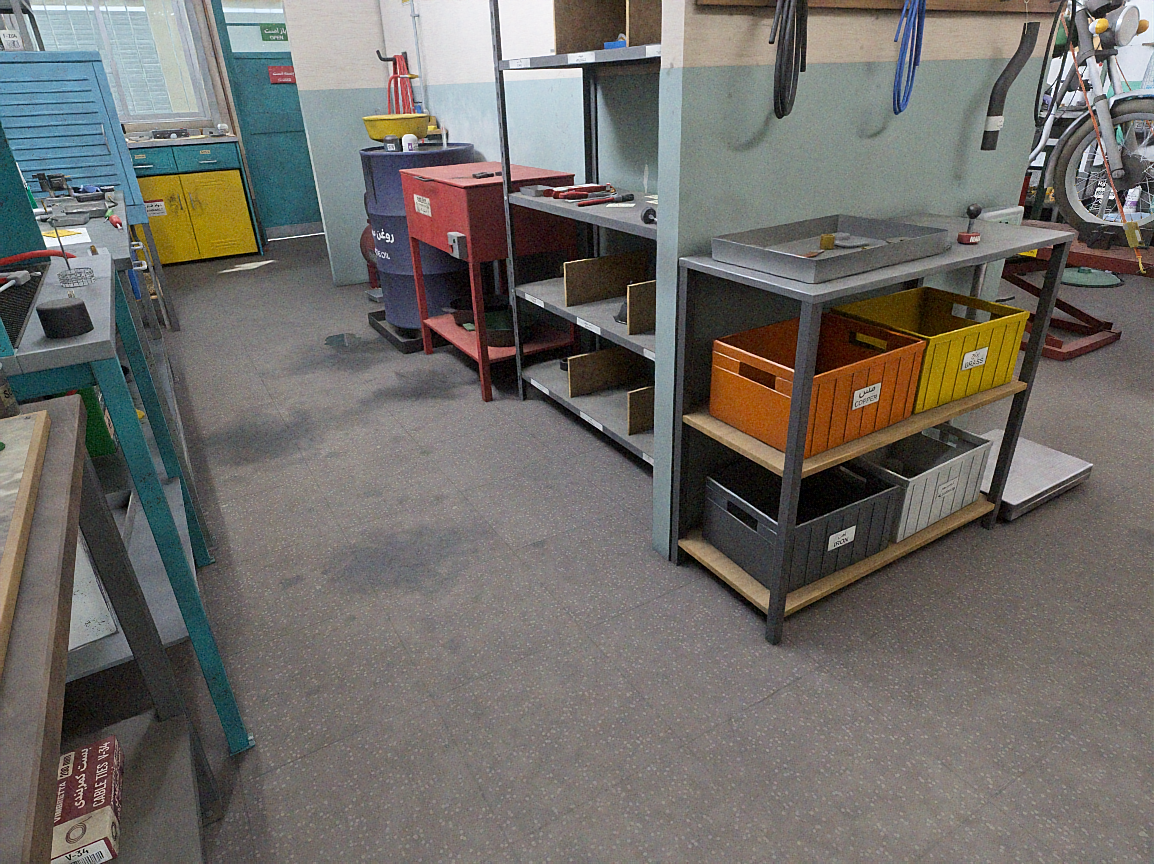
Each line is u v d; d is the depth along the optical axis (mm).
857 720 1484
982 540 2035
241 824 1320
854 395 1541
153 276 4003
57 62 3452
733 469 1892
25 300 1312
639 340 2199
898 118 1826
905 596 1829
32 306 1272
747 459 2015
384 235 3576
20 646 560
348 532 2184
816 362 1904
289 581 1974
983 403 1789
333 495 2389
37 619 588
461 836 1284
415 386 3242
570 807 1328
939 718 1481
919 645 1672
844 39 1641
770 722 1487
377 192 3485
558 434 2746
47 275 1495
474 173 2863
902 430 1651
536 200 2501
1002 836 1249
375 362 3548
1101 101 2993
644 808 1321
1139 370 3118
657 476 1934
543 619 1798
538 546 2084
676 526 1923
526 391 3144
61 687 554
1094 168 5516
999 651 1646
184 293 4941
